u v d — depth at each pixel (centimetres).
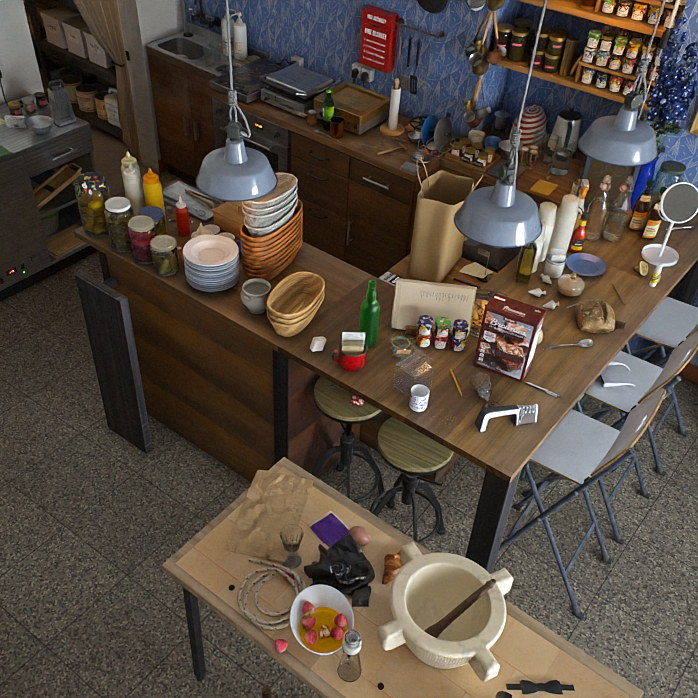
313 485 299.9
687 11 370.7
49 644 332.2
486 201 290.0
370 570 266.9
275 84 470.9
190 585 267.6
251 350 335.2
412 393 291.5
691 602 359.0
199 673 317.8
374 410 334.4
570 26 436.7
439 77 461.7
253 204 324.2
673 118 382.1
